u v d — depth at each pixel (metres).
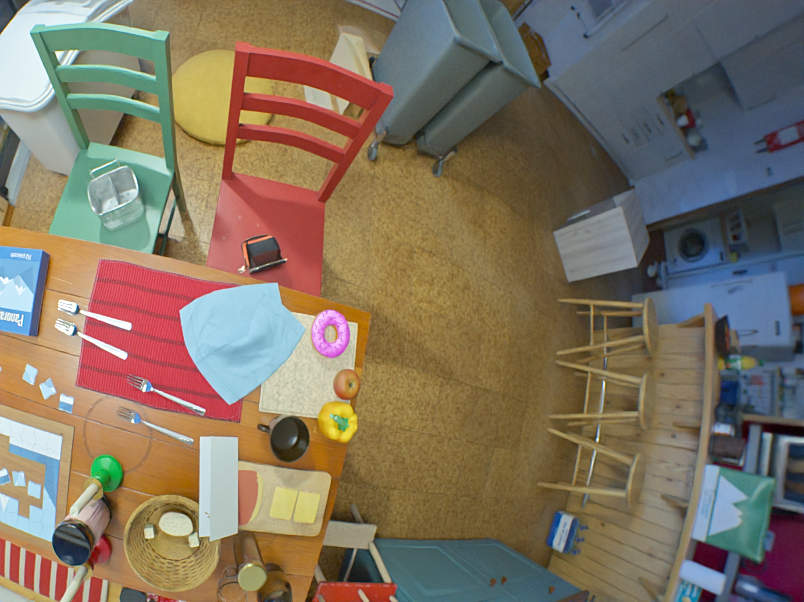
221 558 0.759
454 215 1.553
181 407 0.769
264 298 0.773
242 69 0.646
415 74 1.009
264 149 1.560
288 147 1.561
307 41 1.589
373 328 1.531
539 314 1.536
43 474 0.761
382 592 0.938
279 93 1.573
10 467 0.762
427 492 1.503
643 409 0.758
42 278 0.758
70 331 0.774
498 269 1.545
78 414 0.771
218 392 0.768
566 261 1.511
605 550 0.981
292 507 0.742
